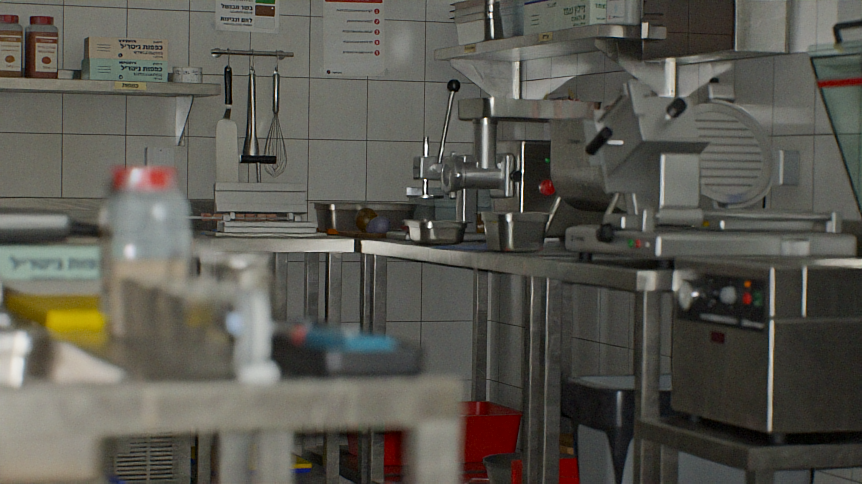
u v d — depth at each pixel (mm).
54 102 6182
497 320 6654
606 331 5841
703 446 3773
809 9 4763
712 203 4467
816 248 4256
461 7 6346
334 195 6507
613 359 5795
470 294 6684
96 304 2478
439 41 6612
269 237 5777
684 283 3976
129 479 5703
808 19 4767
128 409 1720
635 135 4217
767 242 4215
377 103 6546
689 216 4216
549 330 4568
